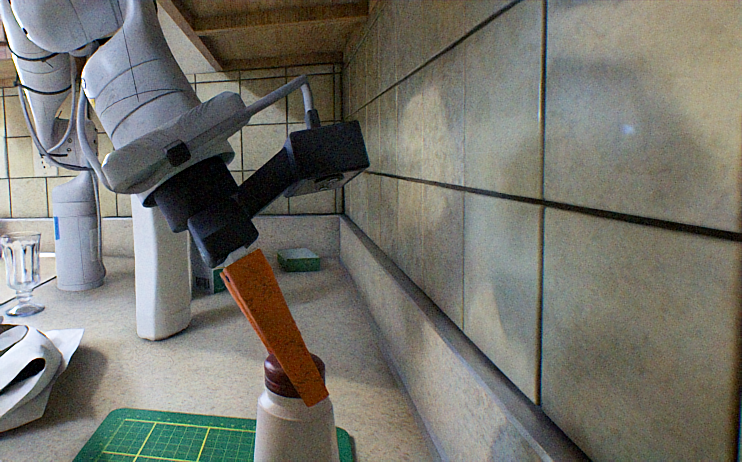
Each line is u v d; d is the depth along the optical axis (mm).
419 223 473
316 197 1142
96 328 701
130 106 311
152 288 635
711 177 144
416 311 445
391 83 584
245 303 267
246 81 1152
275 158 322
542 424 241
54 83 747
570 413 221
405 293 481
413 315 457
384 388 489
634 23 174
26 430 436
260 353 589
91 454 391
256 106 257
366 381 506
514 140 269
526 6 252
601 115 194
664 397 165
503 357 289
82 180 901
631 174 178
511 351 279
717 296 143
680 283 157
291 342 277
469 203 339
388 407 452
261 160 1160
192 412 457
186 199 306
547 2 232
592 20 198
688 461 155
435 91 413
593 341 203
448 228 386
